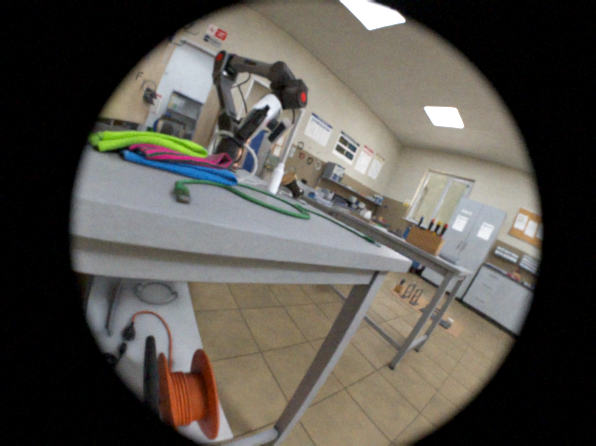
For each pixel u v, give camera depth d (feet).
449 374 4.531
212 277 0.699
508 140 9.531
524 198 11.157
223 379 2.561
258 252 0.634
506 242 11.773
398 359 3.988
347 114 13.770
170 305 2.620
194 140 11.950
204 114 11.440
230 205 0.769
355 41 8.420
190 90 15.455
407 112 12.728
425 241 4.144
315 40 9.416
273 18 8.577
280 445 2.007
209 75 15.726
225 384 2.505
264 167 20.688
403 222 17.505
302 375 3.154
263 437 1.634
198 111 16.477
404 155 18.384
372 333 5.172
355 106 13.857
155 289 2.754
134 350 1.807
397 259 1.223
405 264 1.326
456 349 5.961
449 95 9.095
